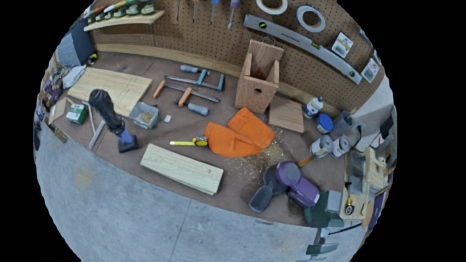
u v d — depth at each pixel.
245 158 0.687
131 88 0.758
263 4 0.431
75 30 0.528
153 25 0.676
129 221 1.263
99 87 0.747
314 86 0.722
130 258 1.091
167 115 0.725
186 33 0.695
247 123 0.754
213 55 0.782
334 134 0.799
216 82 0.843
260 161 0.687
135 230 1.236
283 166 0.548
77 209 1.176
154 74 0.833
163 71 0.846
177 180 0.602
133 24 0.676
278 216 0.594
